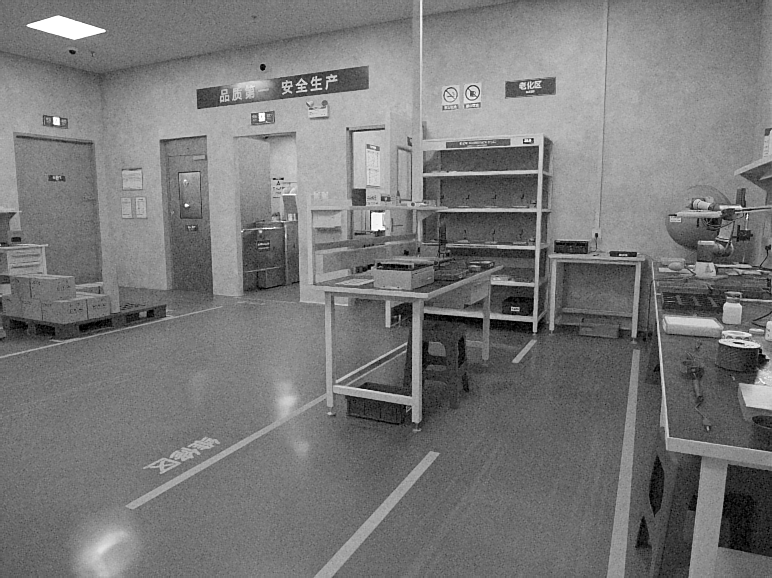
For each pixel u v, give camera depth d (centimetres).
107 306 521.2
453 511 207.0
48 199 742.0
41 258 658.0
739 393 112.9
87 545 183.6
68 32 604.4
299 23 591.1
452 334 314.0
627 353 433.8
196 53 700.3
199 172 822.9
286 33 624.8
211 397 334.2
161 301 687.3
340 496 218.3
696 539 101.2
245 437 275.3
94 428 284.8
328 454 256.3
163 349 449.5
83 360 415.3
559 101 521.4
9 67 676.7
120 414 305.1
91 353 435.9
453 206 553.7
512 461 248.3
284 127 662.5
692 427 99.0
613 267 519.4
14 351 440.6
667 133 484.4
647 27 480.0
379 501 214.4
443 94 570.2
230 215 716.8
